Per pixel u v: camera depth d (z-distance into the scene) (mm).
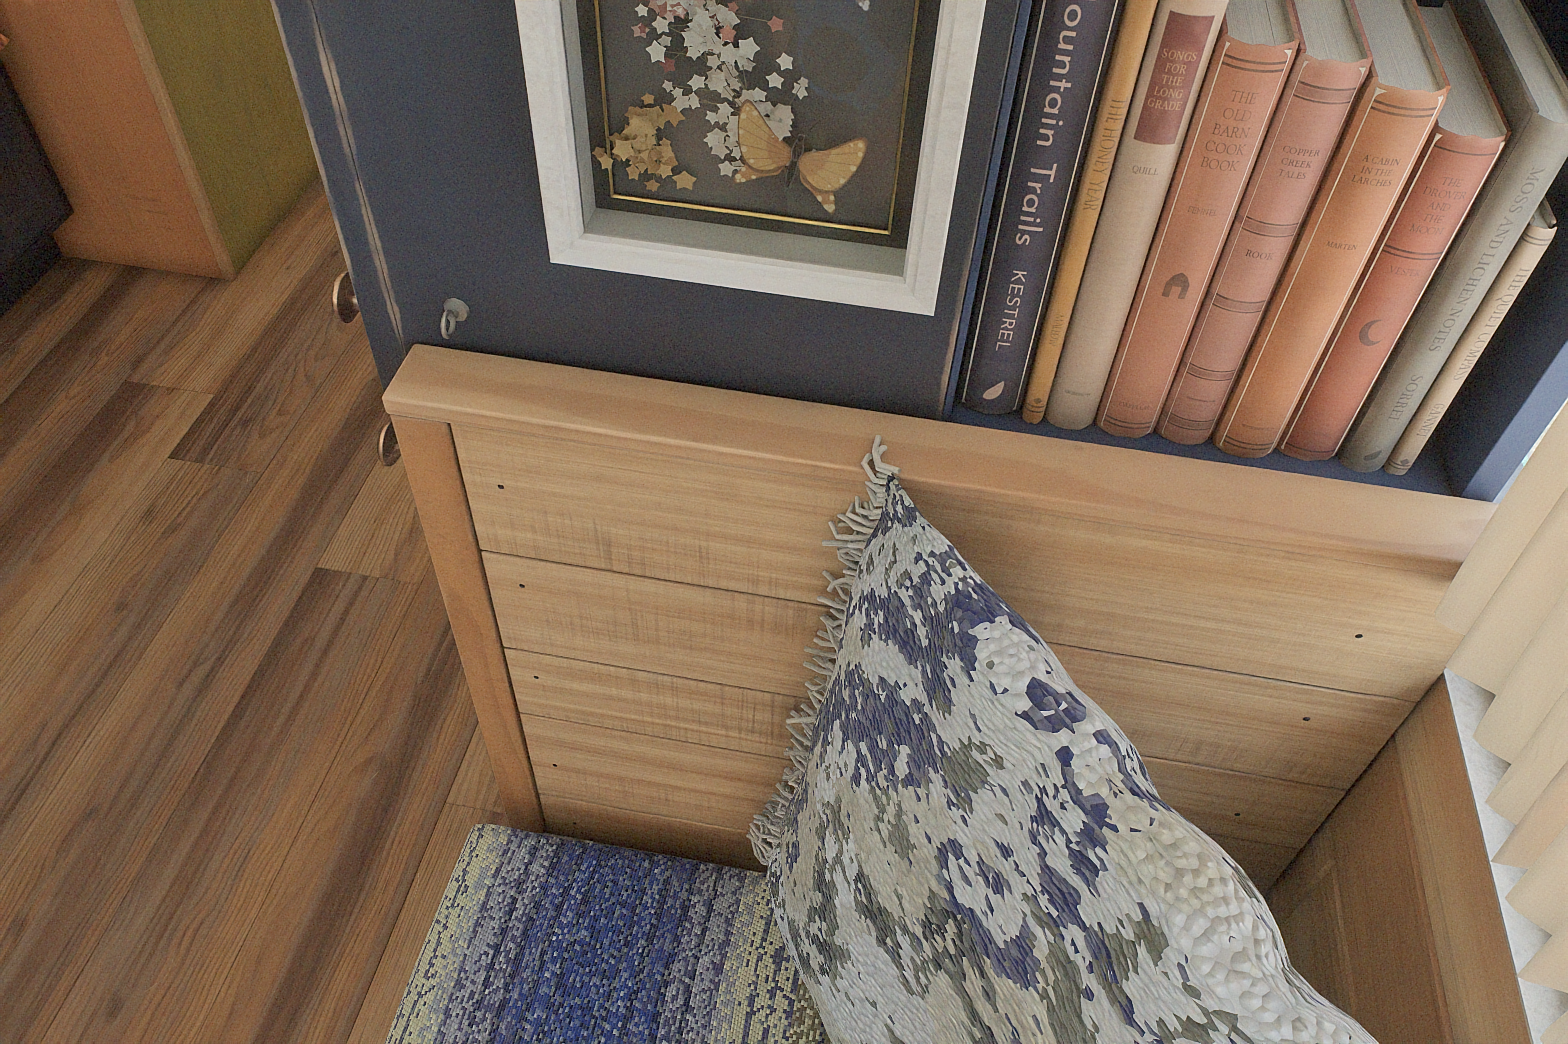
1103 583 584
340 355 1923
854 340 556
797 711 718
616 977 766
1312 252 493
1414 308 512
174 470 1739
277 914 1301
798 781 749
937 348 551
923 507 567
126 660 1515
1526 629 478
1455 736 572
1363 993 626
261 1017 1228
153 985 1245
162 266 2047
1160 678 632
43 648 1522
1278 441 581
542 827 896
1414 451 562
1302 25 460
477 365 590
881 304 494
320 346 1936
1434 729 594
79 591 1585
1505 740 474
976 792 489
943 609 514
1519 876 517
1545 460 452
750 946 784
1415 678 596
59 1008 1226
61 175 1937
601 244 499
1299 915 727
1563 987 416
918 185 452
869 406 585
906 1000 566
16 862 1329
